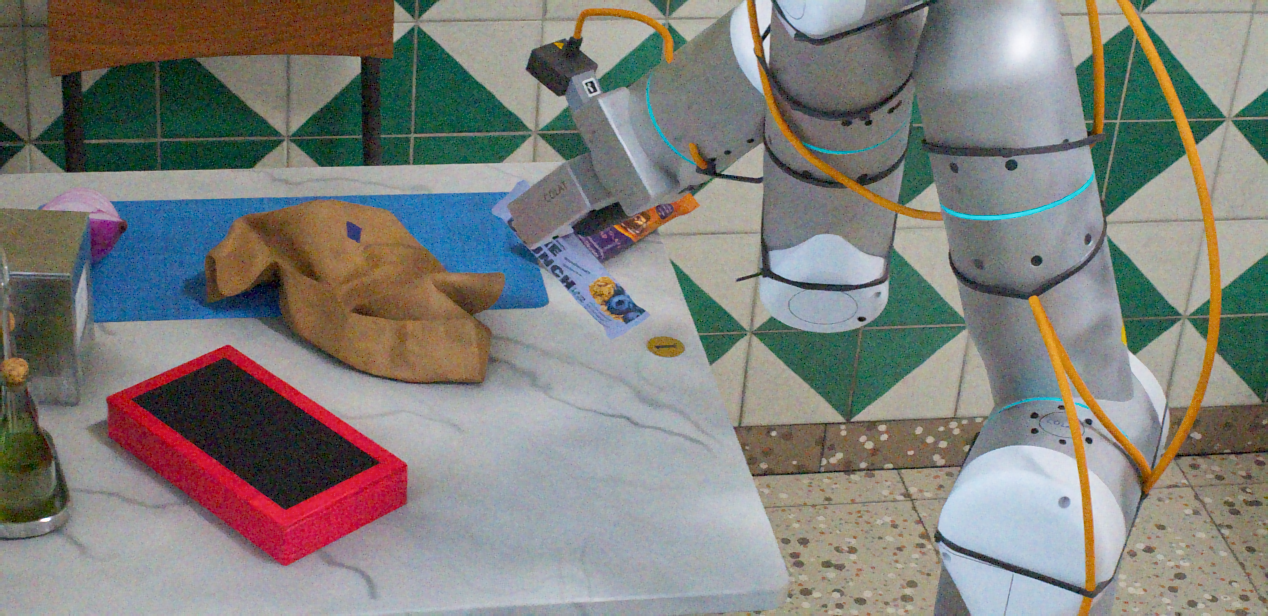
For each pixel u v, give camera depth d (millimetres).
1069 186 1613
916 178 3142
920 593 3154
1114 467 1643
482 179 2472
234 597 1887
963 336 3286
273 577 1911
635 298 2299
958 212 1634
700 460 2085
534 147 3023
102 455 2031
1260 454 3478
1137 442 1683
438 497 2014
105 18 2716
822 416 3315
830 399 3302
